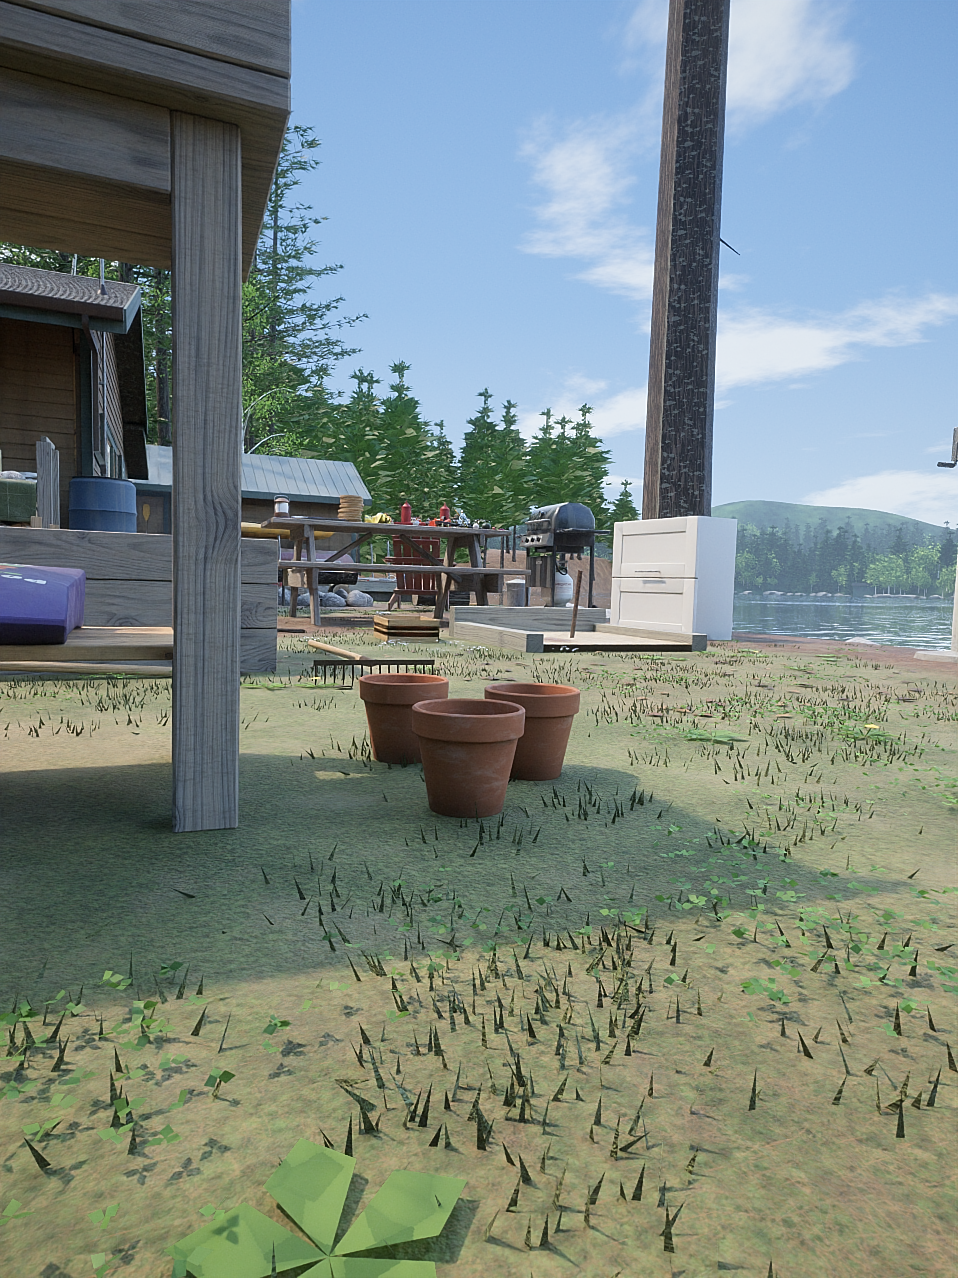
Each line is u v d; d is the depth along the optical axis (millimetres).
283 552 17384
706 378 5719
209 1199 400
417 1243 376
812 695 2410
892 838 1016
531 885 815
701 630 4945
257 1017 560
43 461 5673
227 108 895
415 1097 479
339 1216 383
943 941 720
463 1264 366
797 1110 480
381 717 1329
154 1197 401
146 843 914
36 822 984
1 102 842
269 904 751
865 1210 407
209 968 628
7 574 1017
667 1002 595
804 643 4915
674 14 5772
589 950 675
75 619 1183
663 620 5121
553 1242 379
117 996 585
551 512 7460
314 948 665
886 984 637
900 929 741
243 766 1296
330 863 863
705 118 5638
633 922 698
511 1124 458
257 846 912
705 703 2170
